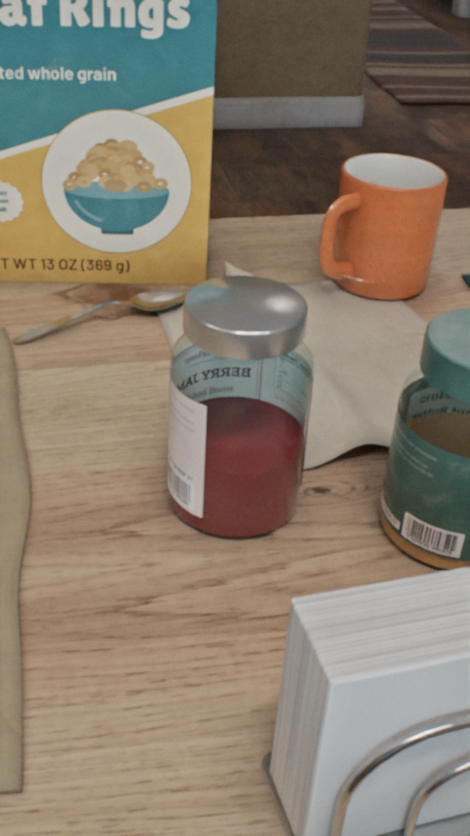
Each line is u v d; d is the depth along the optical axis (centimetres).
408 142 346.1
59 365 68.6
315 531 54.7
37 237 76.9
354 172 78.5
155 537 53.9
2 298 76.7
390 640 33.5
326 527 55.0
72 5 66.9
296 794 37.4
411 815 37.1
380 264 76.0
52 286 78.7
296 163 323.2
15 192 74.8
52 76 69.7
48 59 69.0
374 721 33.8
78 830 38.8
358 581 51.5
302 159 326.7
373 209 73.7
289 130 352.4
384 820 37.9
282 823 39.4
